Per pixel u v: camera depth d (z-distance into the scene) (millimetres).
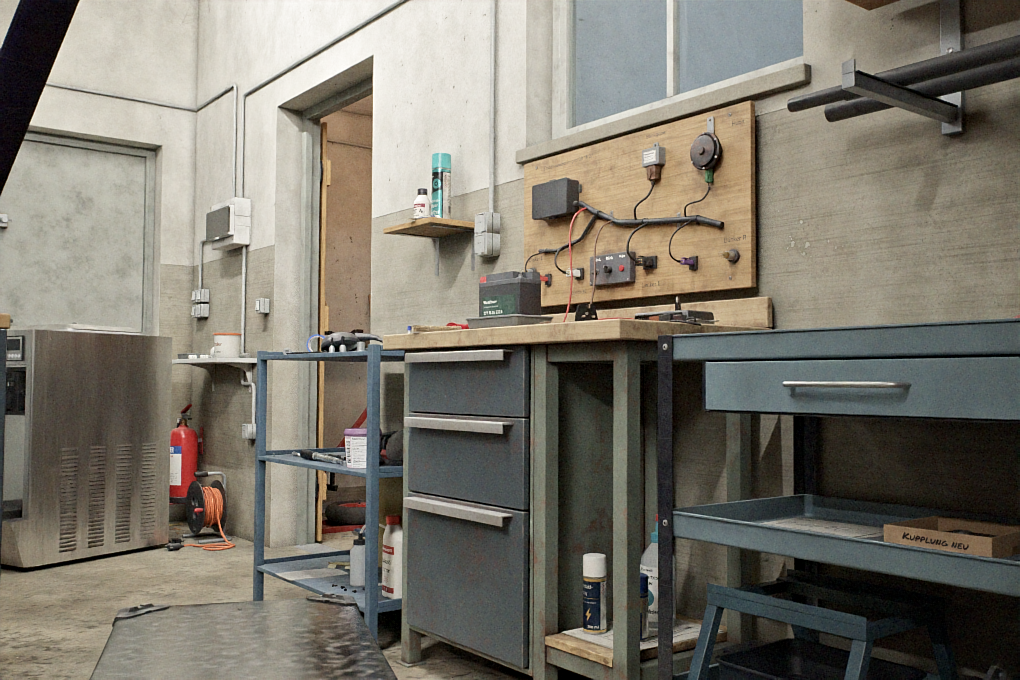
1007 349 1319
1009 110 1785
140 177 5245
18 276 4862
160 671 1337
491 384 2260
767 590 1921
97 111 4969
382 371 3589
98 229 5104
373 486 2650
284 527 4385
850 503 1991
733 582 2139
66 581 3596
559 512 2198
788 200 2170
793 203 2159
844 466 2036
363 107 5757
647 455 2360
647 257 2420
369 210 5930
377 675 1324
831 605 2051
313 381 4464
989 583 1329
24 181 4892
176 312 5188
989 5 1819
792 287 2154
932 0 1910
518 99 2974
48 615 3075
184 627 1576
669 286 2392
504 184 3020
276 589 3479
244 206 4608
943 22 1874
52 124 4835
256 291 4550
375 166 3675
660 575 1808
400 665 2554
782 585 1951
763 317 2169
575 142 2716
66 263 5002
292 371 4432
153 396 4272
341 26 3935
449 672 2495
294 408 4432
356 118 5893
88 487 3982
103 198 5124
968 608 1818
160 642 1485
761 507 1989
